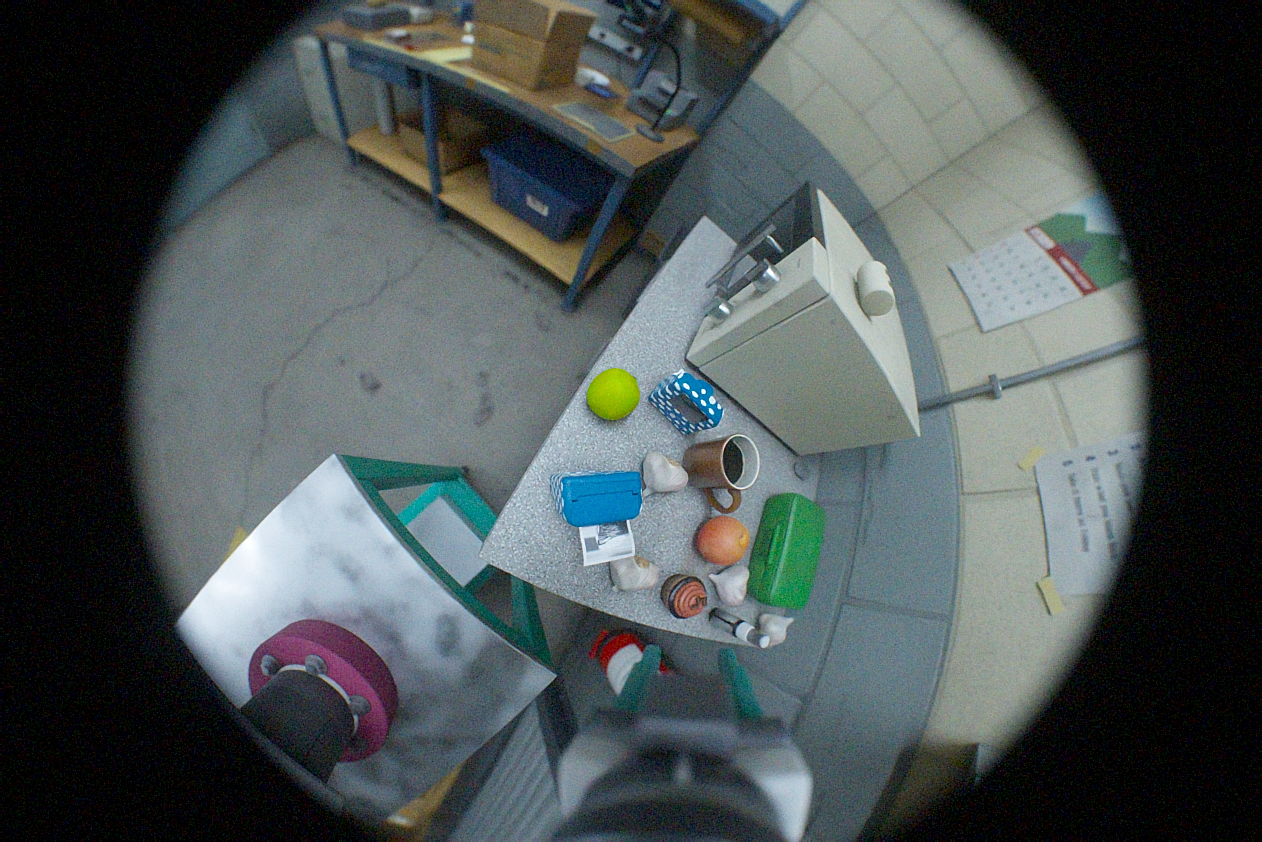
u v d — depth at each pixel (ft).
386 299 3.273
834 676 0.929
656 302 1.600
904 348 1.306
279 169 2.285
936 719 0.404
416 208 3.747
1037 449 0.623
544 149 3.300
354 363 2.891
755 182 3.501
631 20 1.170
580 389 1.255
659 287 1.646
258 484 1.821
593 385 1.132
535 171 3.118
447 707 0.580
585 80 2.244
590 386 1.149
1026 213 0.831
